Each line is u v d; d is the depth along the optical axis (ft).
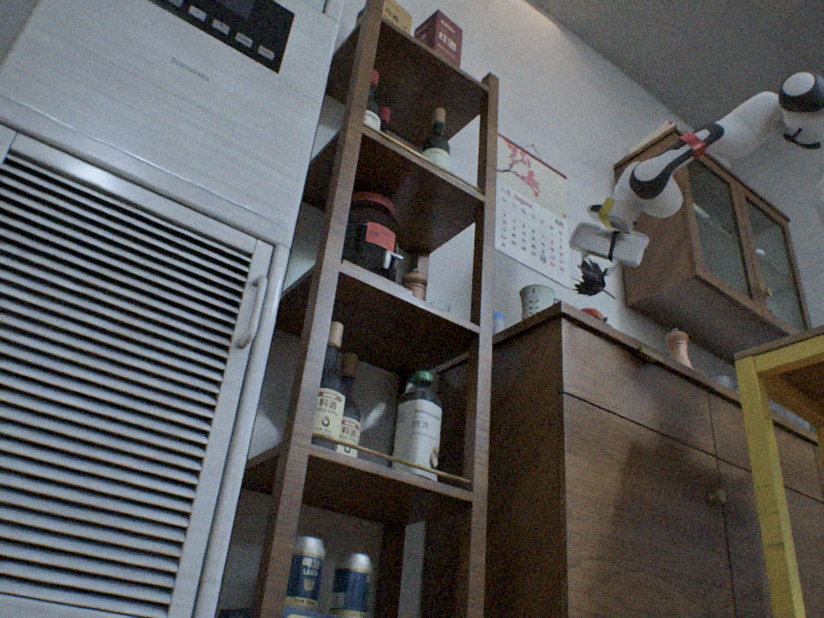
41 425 2.733
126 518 2.829
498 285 6.423
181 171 3.570
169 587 2.931
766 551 3.760
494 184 5.297
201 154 3.684
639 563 4.108
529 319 4.750
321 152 4.849
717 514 4.789
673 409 4.942
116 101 3.491
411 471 4.091
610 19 9.162
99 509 2.873
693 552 4.464
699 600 4.319
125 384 3.026
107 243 3.442
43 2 3.446
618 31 9.311
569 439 4.146
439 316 4.425
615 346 4.797
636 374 4.824
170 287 3.560
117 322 3.233
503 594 4.053
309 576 3.530
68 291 3.148
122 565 2.756
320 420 3.838
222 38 4.076
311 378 3.670
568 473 4.029
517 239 6.834
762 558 4.930
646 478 4.455
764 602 4.743
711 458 5.006
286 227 3.843
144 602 2.753
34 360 2.809
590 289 5.907
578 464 4.111
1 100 3.124
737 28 9.084
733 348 8.098
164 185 3.478
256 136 3.959
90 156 3.296
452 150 6.777
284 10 4.492
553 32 9.055
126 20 3.715
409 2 7.310
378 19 5.212
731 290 7.218
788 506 5.431
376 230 4.750
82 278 3.057
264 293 3.455
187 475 3.033
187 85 3.799
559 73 8.715
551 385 4.385
